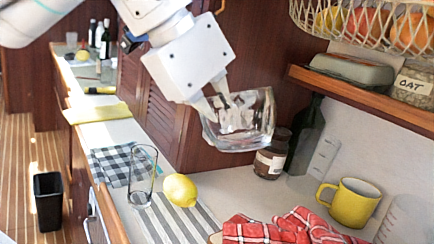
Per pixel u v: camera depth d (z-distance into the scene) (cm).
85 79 171.2
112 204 66.4
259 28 70.7
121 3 37.6
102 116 114.7
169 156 87.9
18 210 187.3
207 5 65.0
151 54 38.9
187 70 38.9
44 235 170.0
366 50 70.2
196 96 41.4
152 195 74.3
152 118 99.7
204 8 66.2
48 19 33.9
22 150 252.5
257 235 57.9
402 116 53.0
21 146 258.4
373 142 69.9
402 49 44.2
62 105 212.5
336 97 64.9
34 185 174.3
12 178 216.9
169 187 69.7
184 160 81.1
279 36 73.2
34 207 190.5
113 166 83.7
